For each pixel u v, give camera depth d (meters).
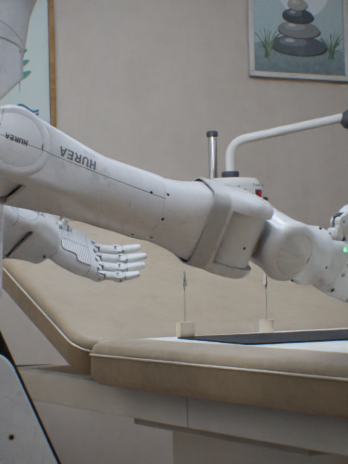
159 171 3.977
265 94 4.170
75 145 1.532
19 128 1.495
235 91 4.117
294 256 1.657
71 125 3.843
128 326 2.464
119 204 1.544
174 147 4.005
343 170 4.305
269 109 4.176
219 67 4.093
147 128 3.963
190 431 2.242
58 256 2.145
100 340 2.399
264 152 4.160
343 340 2.141
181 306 2.598
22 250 2.112
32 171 1.487
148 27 3.978
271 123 4.177
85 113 3.866
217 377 1.971
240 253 1.622
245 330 2.549
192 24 4.052
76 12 3.865
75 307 2.503
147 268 2.755
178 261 2.825
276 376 1.836
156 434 3.939
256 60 4.152
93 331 2.419
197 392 2.028
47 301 2.520
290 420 1.915
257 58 4.154
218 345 2.103
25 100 3.770
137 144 3.945
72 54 3.853
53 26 3.809
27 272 2.625
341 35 4.314
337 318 2.685
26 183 1.489
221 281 2.761
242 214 1.606
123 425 3.888
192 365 2.029
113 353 2.266
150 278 2.706
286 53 4.207
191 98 4.040
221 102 4.091
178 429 2.277
